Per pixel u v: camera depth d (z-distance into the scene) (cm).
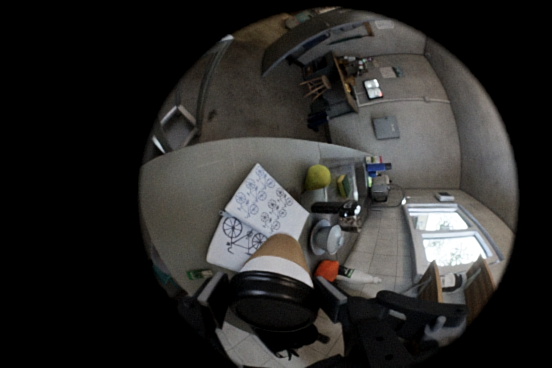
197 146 7.7
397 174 166.0
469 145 59.1
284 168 24.4
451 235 49.6
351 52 81.8
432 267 23.5
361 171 103.0
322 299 5.7
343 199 55.7
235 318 8.2
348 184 52.4
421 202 107.2
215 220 11.5
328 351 12.9
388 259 52.1
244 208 14.9
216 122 48.1
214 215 11.4
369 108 146.3
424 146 125.3
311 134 164.8
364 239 75.0
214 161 11.0
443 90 55.6
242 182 15.9
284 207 22.7
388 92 116.7
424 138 120.3
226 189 13.4
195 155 7.8
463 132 63.1
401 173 161.8
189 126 26.4
